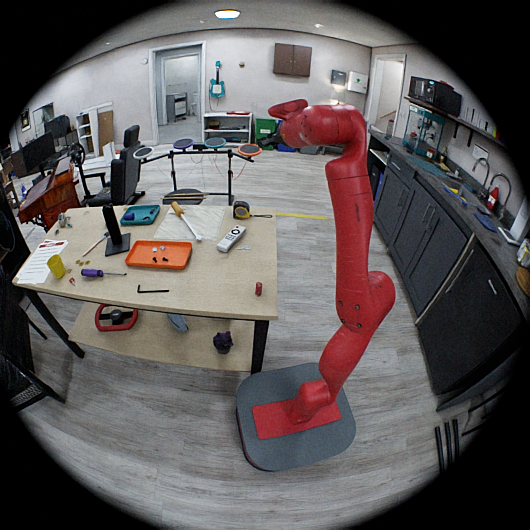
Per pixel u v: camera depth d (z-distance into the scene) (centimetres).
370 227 36.3
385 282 41.0
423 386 121.5
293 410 78.8
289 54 293.8
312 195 285.8
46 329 136.2
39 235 218.6
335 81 323.9
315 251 211.7
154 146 426.6
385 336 151.5
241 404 93.1
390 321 160.5
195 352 118.0
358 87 320.5
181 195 183.7
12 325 78.6
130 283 79.8
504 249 81.7
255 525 67.3
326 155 407.4
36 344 125.2
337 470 90.2
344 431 83.3
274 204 264.7
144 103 363.8
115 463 83.5
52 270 74.5
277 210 256.0
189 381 127.2
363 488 79.4
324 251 212.3
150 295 76.7
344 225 37.3
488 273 84.7
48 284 75.8
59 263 76.1
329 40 271.4
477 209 111.9
